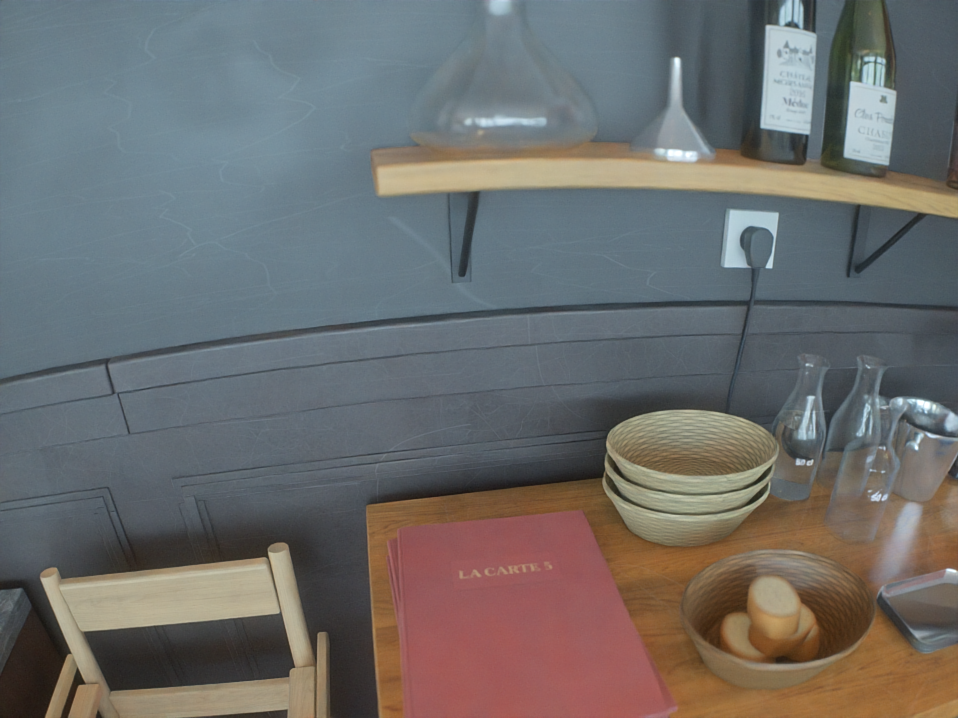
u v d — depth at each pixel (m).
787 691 0.604
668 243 0.800
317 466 0.892
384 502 0.947
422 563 0.739
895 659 0.623
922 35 0.657
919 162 0.770
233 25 0.573
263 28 0.582
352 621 1.063
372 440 0.890
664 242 0.799
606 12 0.626
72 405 0.765
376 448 0.897
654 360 0.880
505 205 0.744
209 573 0.809
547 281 0.806
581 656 0.616
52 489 0.836
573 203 0.755
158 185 0.655
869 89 0.534
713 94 0.695
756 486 0.748
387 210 0.725
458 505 0.896
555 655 0.618
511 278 0.797
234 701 0.918
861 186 0.543
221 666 1.074
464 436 0.910
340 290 0.769
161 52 0.571
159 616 0.834
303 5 0.576
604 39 0.645
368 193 0.710
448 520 0.868
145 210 0.667
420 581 0.714
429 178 0.493
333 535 0.964
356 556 0.992
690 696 0.610
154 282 0.716
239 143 0.649
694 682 0.624
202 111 0.620
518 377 0.861
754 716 0.583
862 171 0.658
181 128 0.625
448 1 0.599
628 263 0.809
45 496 0.836
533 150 0.575
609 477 0.834
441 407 0.880
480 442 0.917
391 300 0.787
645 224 0.782
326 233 0.727
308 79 0.624
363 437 0.885
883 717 0.562
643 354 0.872
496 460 0.935
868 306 0.870
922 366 0.976
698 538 0.787
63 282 0.689
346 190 0.704
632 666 0.602
